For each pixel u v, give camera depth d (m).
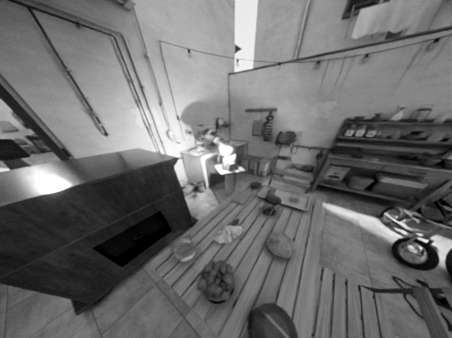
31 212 0.510
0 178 0.659
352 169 2.071
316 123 2.006
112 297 0.934
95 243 0.732
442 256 1.173
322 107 1.867
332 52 1.543
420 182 1.491
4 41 0.805
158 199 0.964
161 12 1.322
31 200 0.500
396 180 1.579
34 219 0.523
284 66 1.854
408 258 1.160
